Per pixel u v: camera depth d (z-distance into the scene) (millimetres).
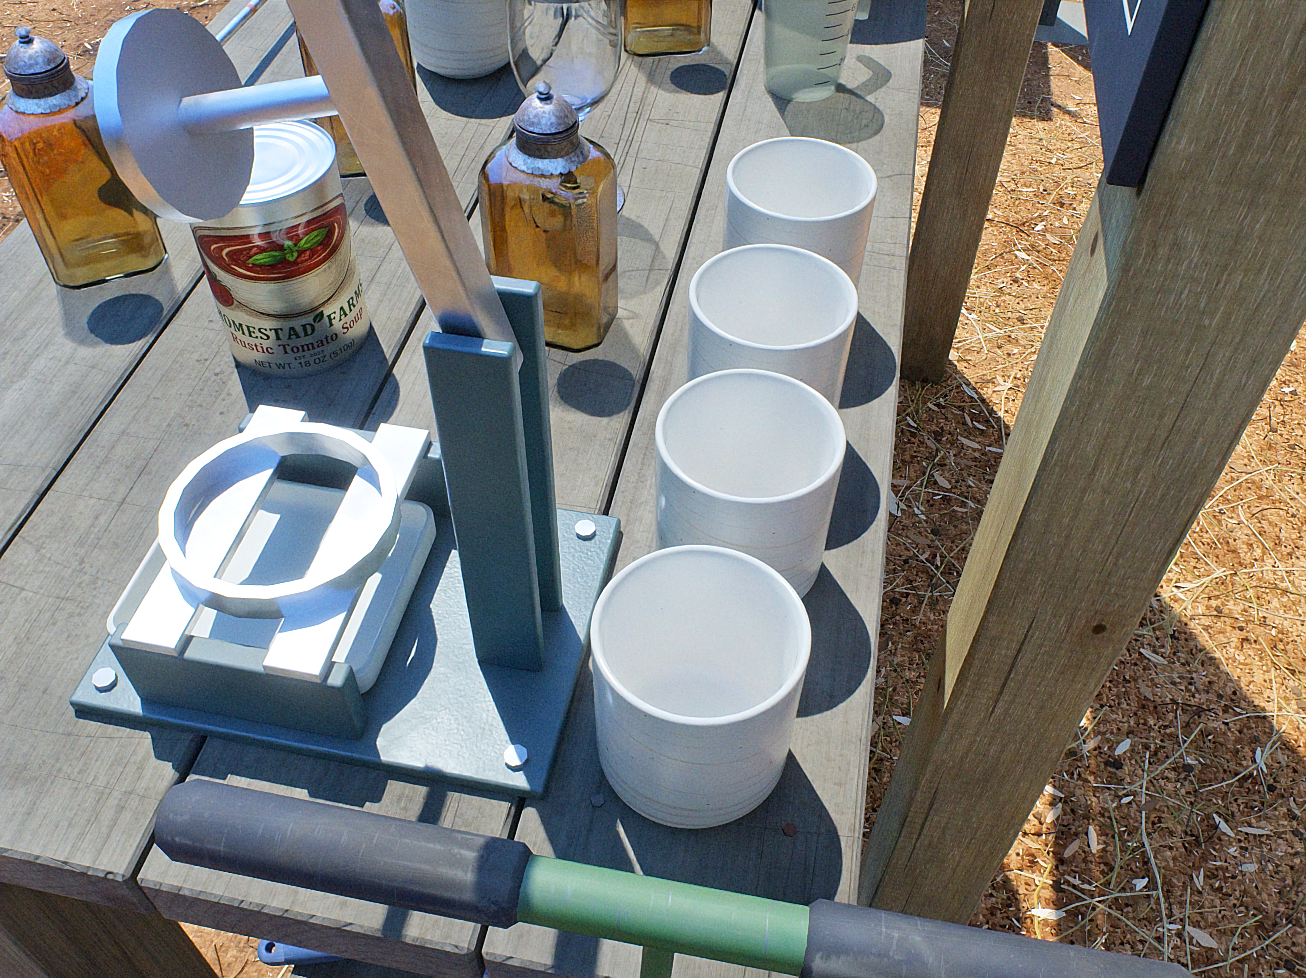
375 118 325
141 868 460
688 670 500
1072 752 1457
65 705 500
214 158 359
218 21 912
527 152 577
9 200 2214
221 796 388
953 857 946
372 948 450
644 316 678
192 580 458
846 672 518
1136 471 600
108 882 455
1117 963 363
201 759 484
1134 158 480
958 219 1671
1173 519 621
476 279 374
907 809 906
